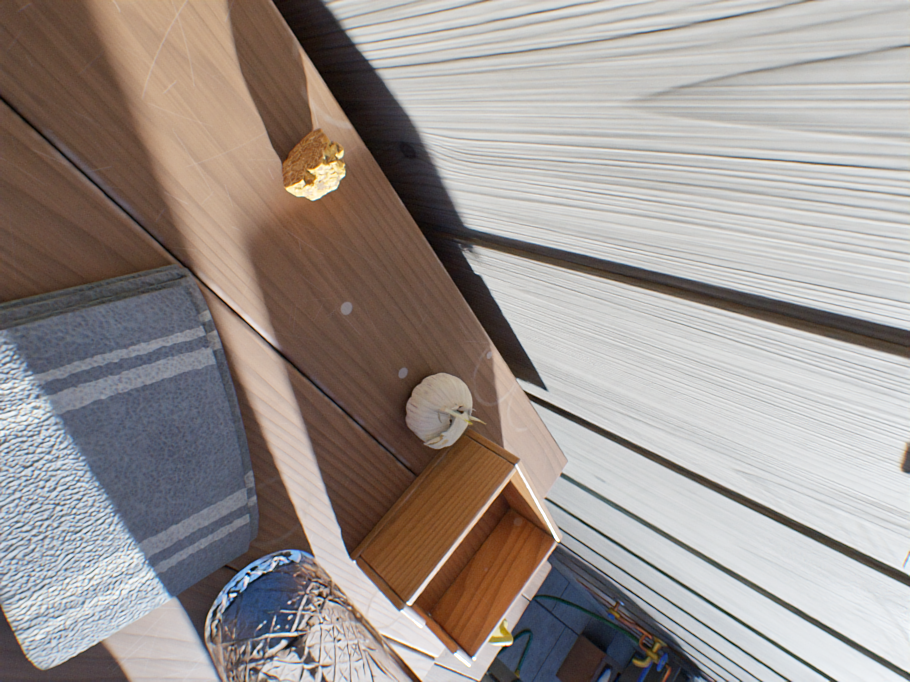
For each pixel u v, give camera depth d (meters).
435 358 0.462
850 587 0.517
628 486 0.745
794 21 0.177
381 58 0.344
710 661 1.675
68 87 0.246
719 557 0.729
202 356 0.297
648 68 0.227
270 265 0.338
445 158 0.389
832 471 0.377
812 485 0.411
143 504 0.296
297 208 0.340
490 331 0.616
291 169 0.317
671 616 1.489
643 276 0.345
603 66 0.241
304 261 0.353
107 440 0.277
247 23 0.290
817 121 0.198
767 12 0.181
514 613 1.540
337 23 0.344
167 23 0.265
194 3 0.271
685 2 0.196
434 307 0.445
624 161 0.278
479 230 0.442
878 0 0.158
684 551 0.798
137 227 0.282
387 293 0.408
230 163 0.305
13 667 0.297
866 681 0.737
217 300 0.321
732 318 0.309
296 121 0.324
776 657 1.005
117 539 0.290
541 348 0.555
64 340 0.254
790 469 0.414
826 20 0.171
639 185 0.284
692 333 0.347
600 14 0.222
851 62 0.176
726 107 0.218
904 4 0.155
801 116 0.200
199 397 0.302
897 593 0.446
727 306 0.307
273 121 0.315
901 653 0.566
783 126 0.208
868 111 0.184
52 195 0.253
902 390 0.265
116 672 0.340
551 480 0.659
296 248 0.347
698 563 0.800
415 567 0.424
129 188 0.274
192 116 0.285
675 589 1.127
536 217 0.372
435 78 0.325
